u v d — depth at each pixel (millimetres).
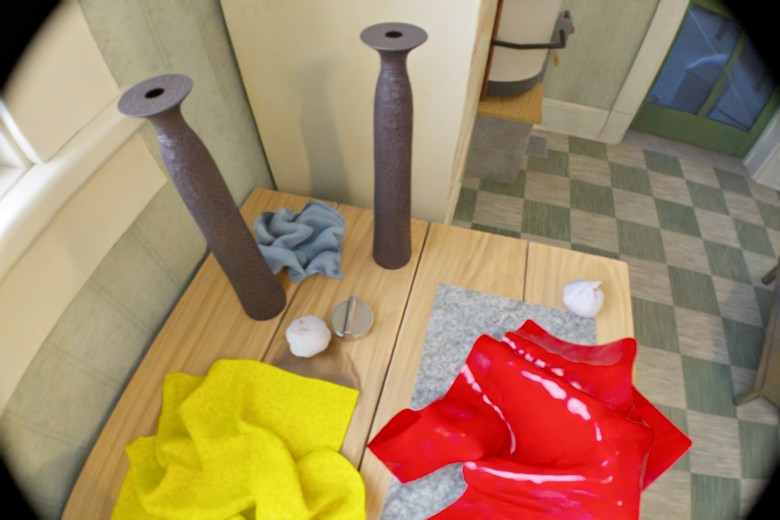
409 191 420
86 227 339
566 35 1410
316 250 530
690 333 1416
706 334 1412
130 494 355
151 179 409
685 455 1154
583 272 521
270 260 466
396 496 363
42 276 302
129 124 331
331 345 457
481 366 415
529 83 1536
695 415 1230
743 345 1380
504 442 375
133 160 377
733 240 1700
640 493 277
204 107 487
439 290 500
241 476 372
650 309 1481
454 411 366
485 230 1715
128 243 418
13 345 281
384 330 469
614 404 354
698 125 2010
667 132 2113
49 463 346
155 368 438
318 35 438
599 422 298
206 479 364
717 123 1956
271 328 470
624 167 1986
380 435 382
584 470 280
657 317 1460
